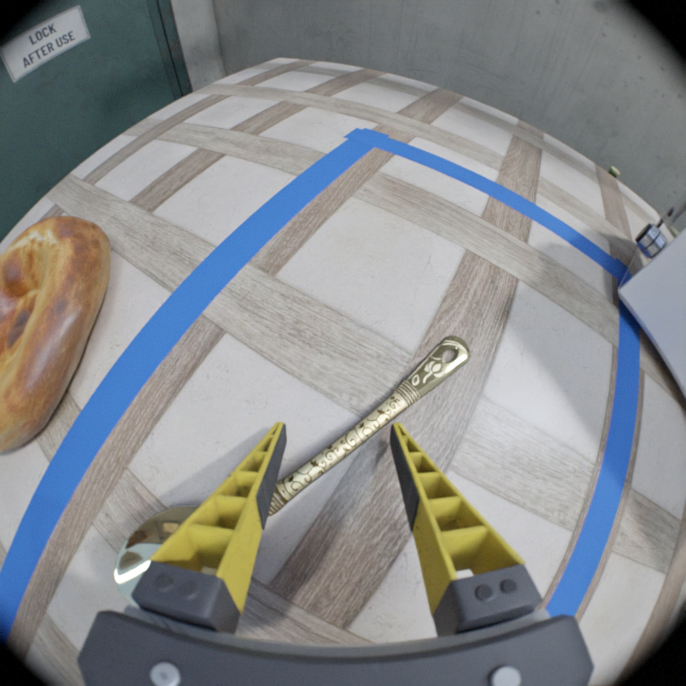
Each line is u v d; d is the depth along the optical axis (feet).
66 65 1.394
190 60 2.593
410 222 0.721
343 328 0.586
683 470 0.414
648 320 0.528
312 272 0.644
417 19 1.660
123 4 1.325
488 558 0.212
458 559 0.232
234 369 0.546
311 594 0.379
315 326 0.587
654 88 0.868
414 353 0.566
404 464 0.356
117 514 0.412
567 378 0.544
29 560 0.323
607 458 0.460
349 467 0.476
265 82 1.237
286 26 2.226
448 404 0.523
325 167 0.821
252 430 0.499
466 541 0.224
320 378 0.542
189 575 0.171
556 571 0.368
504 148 0.966
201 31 2.350
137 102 2.483
